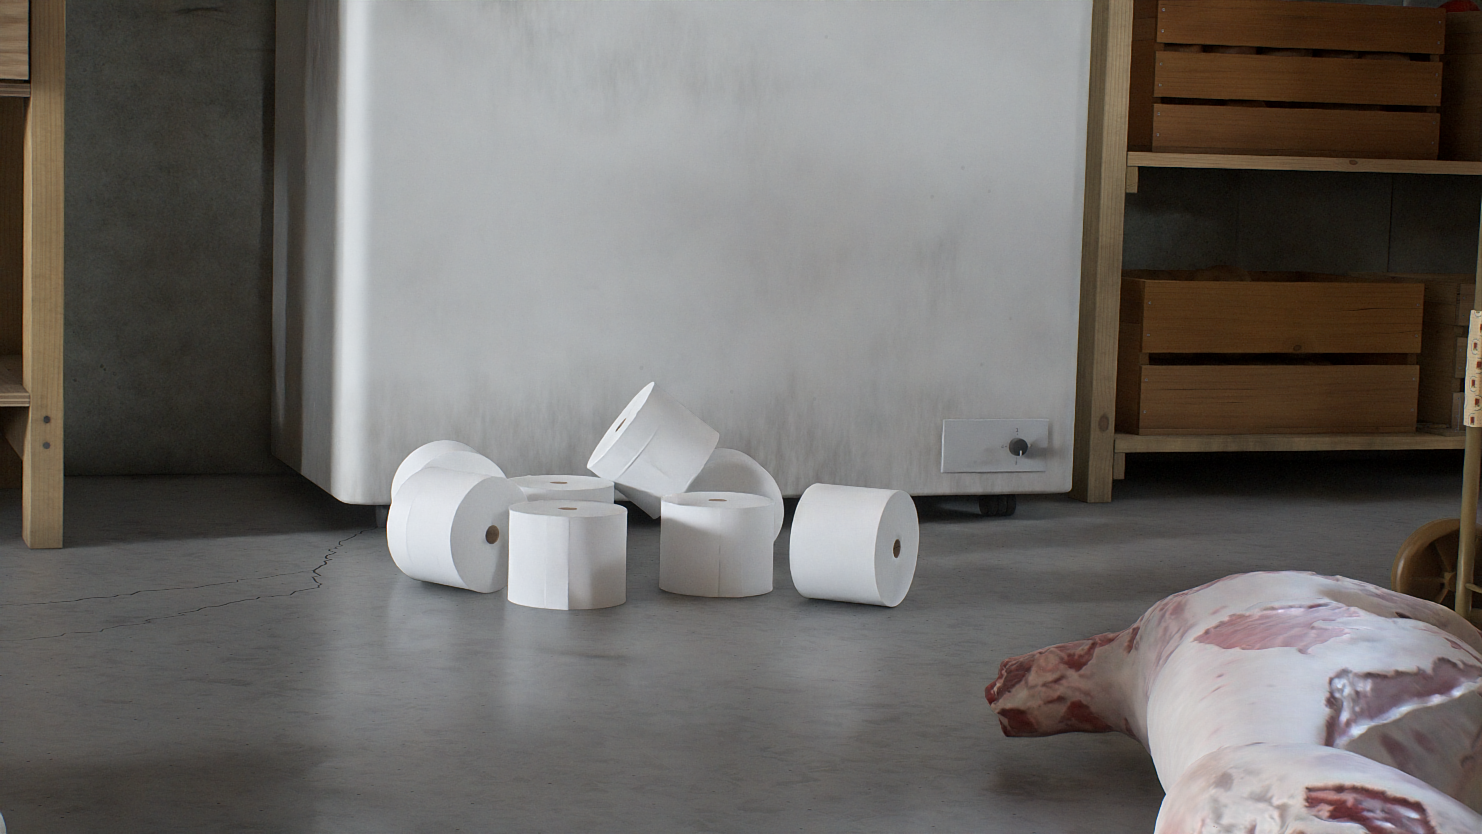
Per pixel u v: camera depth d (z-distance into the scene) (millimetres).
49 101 3109
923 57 3489
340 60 3304
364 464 3304
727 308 3437
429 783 2090
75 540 3231
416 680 2476
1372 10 3957
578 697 2423
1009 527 3577
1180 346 3910
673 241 3404
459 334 3326
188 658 2546
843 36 3450
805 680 2529
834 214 3471
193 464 3854
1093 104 3815
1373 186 4441
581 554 2861
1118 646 2184
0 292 3627
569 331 3371
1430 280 4148
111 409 3809
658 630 2760
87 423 3800
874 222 3491
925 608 2938
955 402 3554
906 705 2431
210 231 3828
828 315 3483
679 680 2511
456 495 2919
